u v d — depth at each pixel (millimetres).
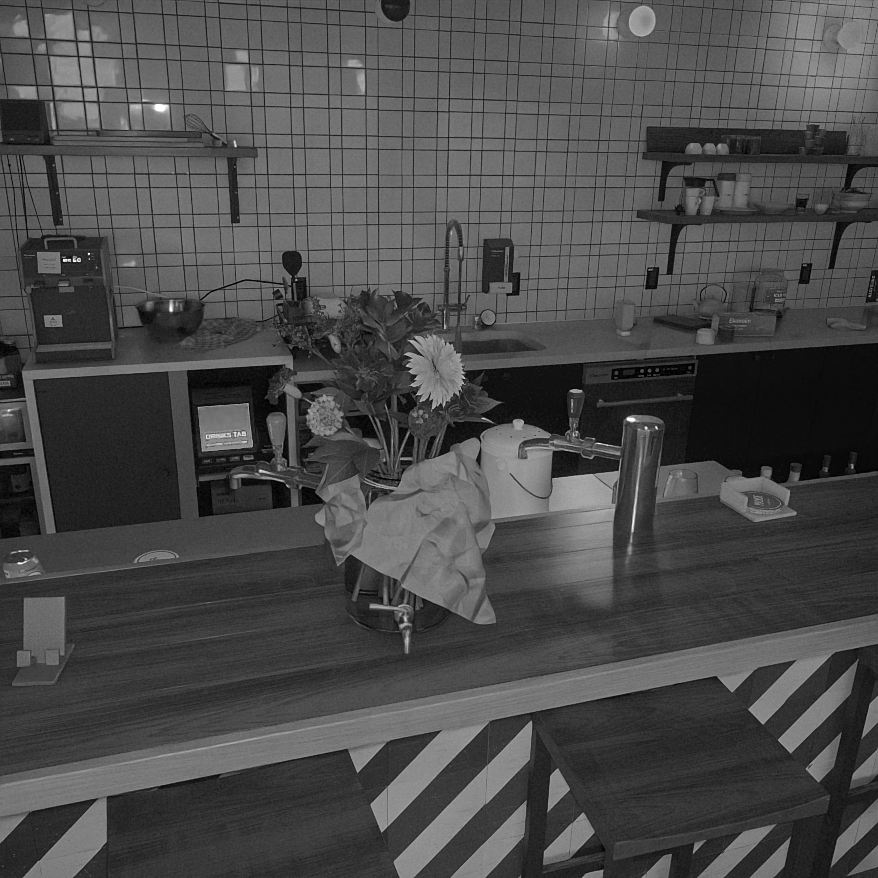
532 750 1680
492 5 3802
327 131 3769
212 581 1426
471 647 1262
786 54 4323
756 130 4394
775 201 4597
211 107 3595
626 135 4206
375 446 1351
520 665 1223
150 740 1058
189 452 3407
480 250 4176
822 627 1334
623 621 1338
